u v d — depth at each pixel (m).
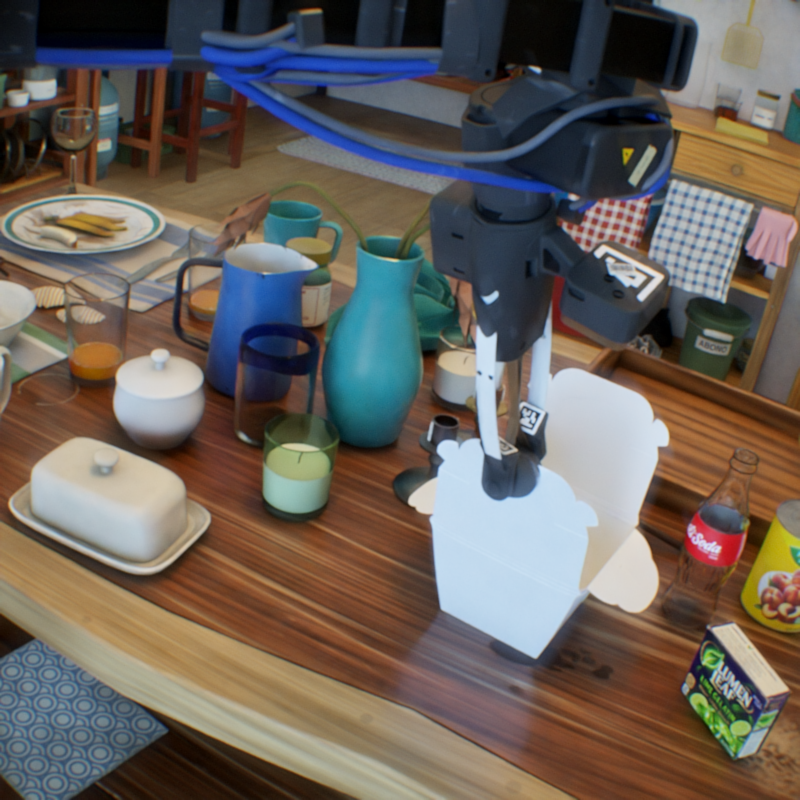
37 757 0.931
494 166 0.487
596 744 0.696
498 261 0.526
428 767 0.656
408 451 1.016
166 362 0.942
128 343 1.129
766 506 1.012
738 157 2.405
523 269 0.531
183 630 0.736
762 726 0.677
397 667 0.740
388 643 0.762
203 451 0.957
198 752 0.988
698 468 1.061
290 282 1.008
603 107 0.439
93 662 0.727
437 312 1.225
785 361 2.976
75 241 1.325
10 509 0.825
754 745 0.690
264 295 1.000
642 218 2.568
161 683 0.698
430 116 5.584
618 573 0.741
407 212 4.090
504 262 0.526
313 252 1.179
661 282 0.515
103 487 0.784
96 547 0.791
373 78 0.377
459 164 4.885
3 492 0.844
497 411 0.998
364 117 5.404
